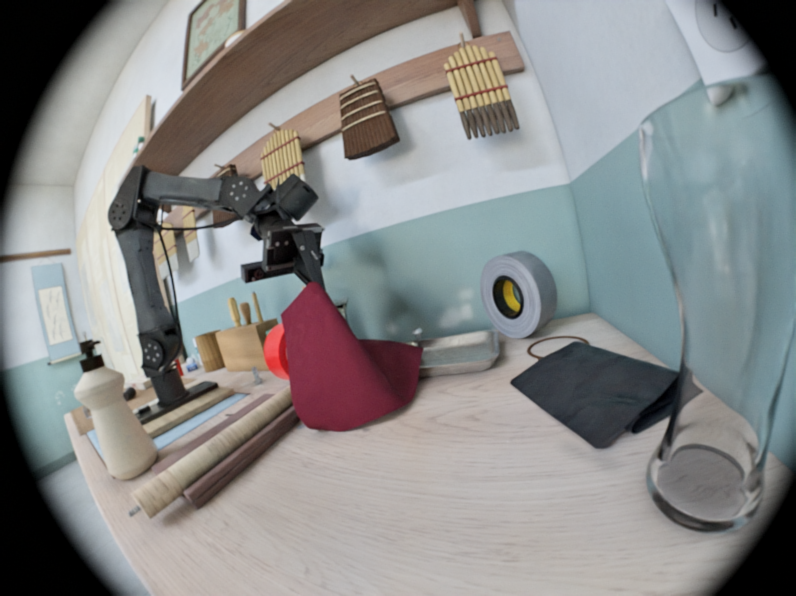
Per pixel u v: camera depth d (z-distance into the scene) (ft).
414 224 1.737
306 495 0.570
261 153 1.741
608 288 1.167
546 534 0.348
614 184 0.874
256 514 0.499
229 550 0.378
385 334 1.947
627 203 0.813
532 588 0.258
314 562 0.369
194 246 2.179
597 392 0.650
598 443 0.500
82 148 3.977
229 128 2.082
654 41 0.363
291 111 1.851
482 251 1.643
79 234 4.380
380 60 1.572
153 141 1.676
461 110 1.306
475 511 0.450
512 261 1.287
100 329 4.457
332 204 1.889
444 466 0.613
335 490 0.583
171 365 1.254
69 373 4.547
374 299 1.921
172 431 0.970
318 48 1.509
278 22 1.145
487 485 0.514
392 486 0.575
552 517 0.379
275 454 0.770
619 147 0.747
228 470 0.631
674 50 0.321
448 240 1.693
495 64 1.191
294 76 1.737
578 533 0.324
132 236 1.051
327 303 1.109
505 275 1.362
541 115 1.370
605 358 0.762
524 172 1.479
